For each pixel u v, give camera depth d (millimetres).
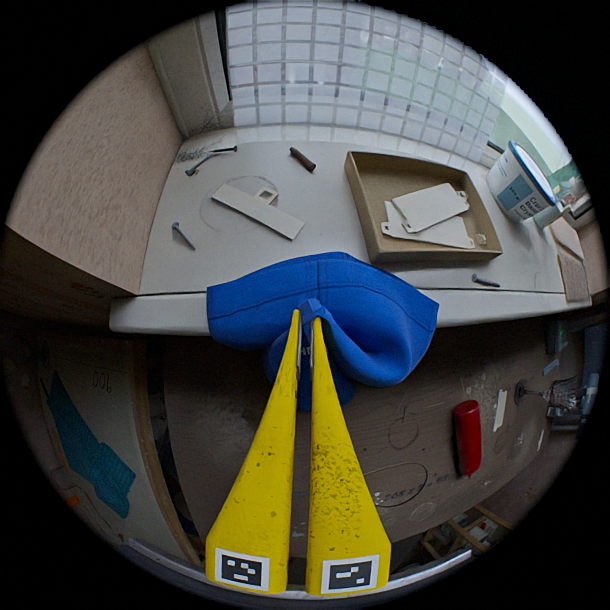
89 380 316
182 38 52
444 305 164
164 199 174
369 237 159
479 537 348
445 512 281
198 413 324
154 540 227
